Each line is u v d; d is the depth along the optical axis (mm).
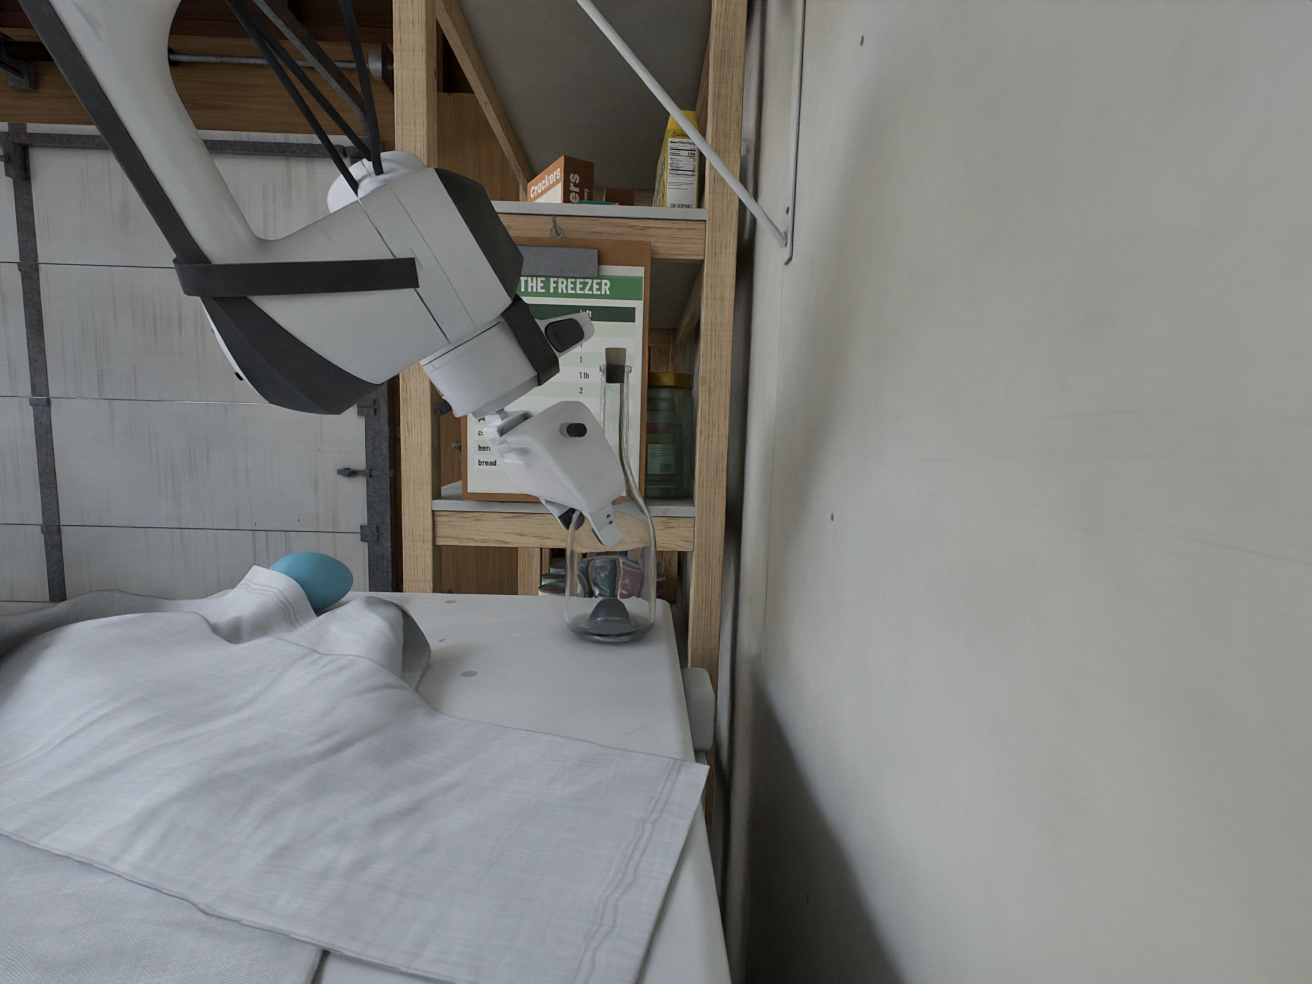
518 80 1095
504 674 481
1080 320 194
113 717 361
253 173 2529
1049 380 208
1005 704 228
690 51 994
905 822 308
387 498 2660
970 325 260
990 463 242
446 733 383
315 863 267
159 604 583
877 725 347
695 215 754
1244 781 138
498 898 253
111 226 2542
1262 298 137
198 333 2599
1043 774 206
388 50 2464
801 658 508
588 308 753
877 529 354
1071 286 199
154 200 310
